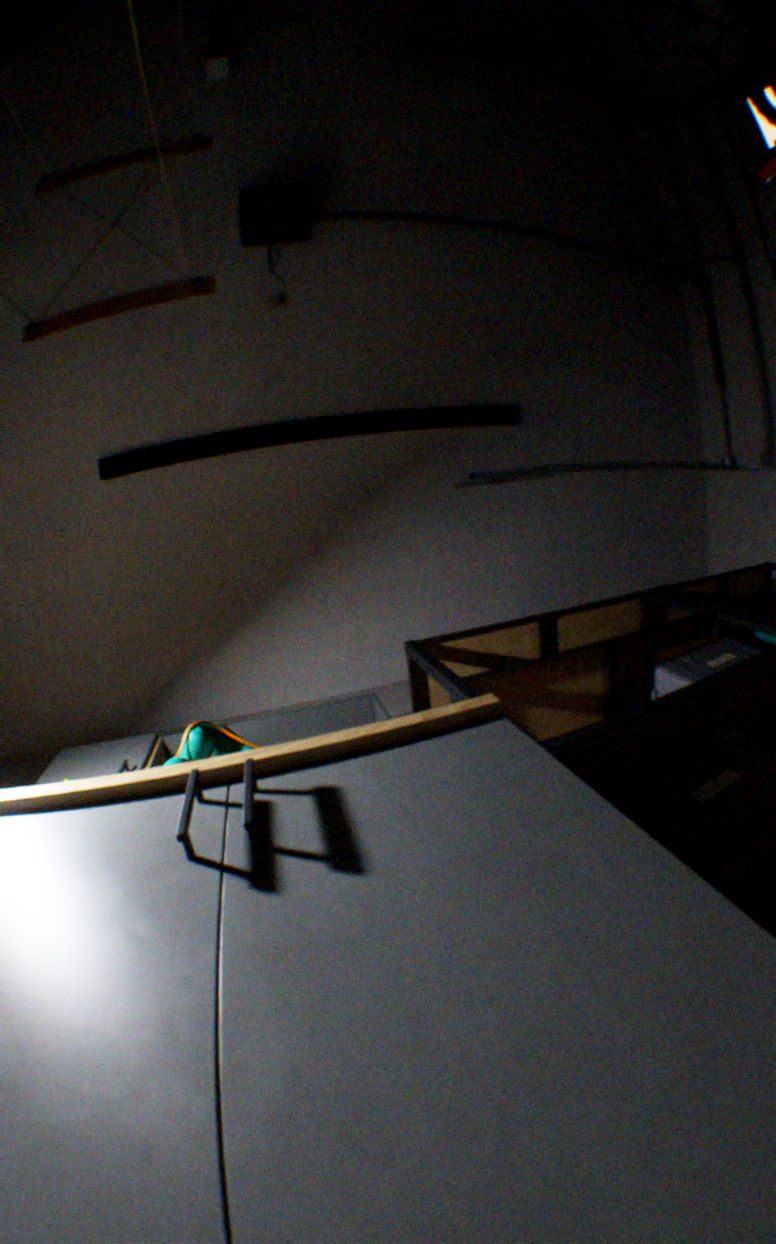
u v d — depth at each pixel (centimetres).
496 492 272.7
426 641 169.9
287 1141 19.9
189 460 222.1
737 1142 12.5
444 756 68.1
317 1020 29.9
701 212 231.3
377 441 249.6
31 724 223.4
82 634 225.0
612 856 42.4
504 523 277.6
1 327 177.3
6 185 151.1
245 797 55.1
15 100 127.5
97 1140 16.9
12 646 213.5
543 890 40.3
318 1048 27.4
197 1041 27.4
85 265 185.4
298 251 217.1
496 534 277.5
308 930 39.5
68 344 193.5
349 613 262.9
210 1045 27.1
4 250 164.9
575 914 36.6
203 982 33.3
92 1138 16.9
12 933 35.1
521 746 67.3
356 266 227.0
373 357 240.1
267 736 184.0
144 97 163.0
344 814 57.5
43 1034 24.5
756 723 115.7
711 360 279.4
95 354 199.6
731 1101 15.5
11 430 192.9
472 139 223.5
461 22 194.3
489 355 256.3
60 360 194.0
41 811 59.8
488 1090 22.7
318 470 244.4
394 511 259.1
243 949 37.3
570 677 142.3
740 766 76.4
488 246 242.5
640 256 269.8
